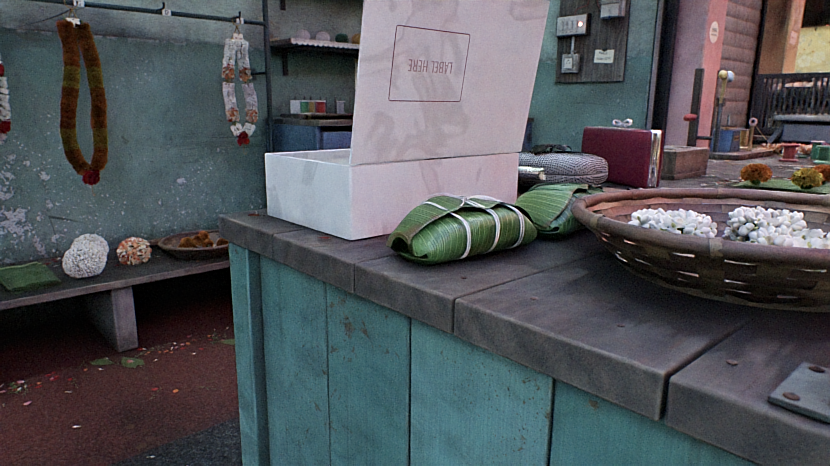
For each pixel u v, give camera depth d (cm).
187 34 243.5
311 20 281.6
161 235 250.4
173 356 198.6
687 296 46.9
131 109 233.7
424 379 53.6
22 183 213.0
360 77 59.2
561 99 326.6
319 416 69.7
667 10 275.7
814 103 259.6
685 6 269.7
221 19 234.5
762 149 186.4
